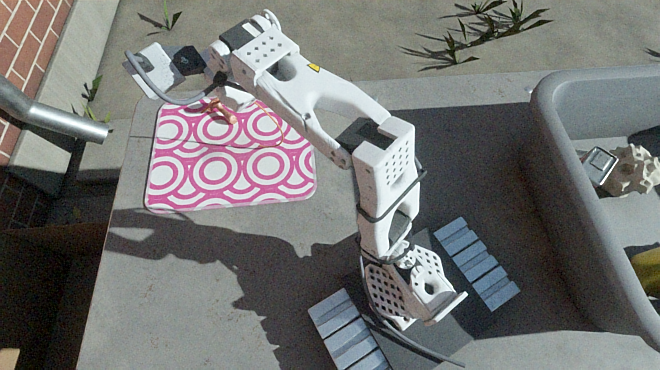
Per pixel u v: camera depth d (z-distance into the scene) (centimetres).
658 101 53.2
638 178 50.1
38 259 107.2
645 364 44.3
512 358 44.2
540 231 52.4
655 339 32.9
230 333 44.8
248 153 57.3
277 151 57.6
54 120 117.5
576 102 51.7
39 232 98.2
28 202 121.6
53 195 130.6
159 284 47.5
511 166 57.7
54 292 112.4
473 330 41.0
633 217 53.4
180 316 45.6
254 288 47.5
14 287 98.2
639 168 49.8
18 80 121.3
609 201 54.6
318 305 42.5
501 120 62.1
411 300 37.0
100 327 44.8
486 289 43.9
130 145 57.8
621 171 51.4
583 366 44.0
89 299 115.1
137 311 45.8
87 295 115.7
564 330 46.0
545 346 45.0
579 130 57.8
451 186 55.6
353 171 56.5
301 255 49.8
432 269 38.5
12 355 96.0
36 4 132.1
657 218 53.4
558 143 43.0
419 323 41.3
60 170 134.7
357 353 40.1
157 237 50.6
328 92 26.9
